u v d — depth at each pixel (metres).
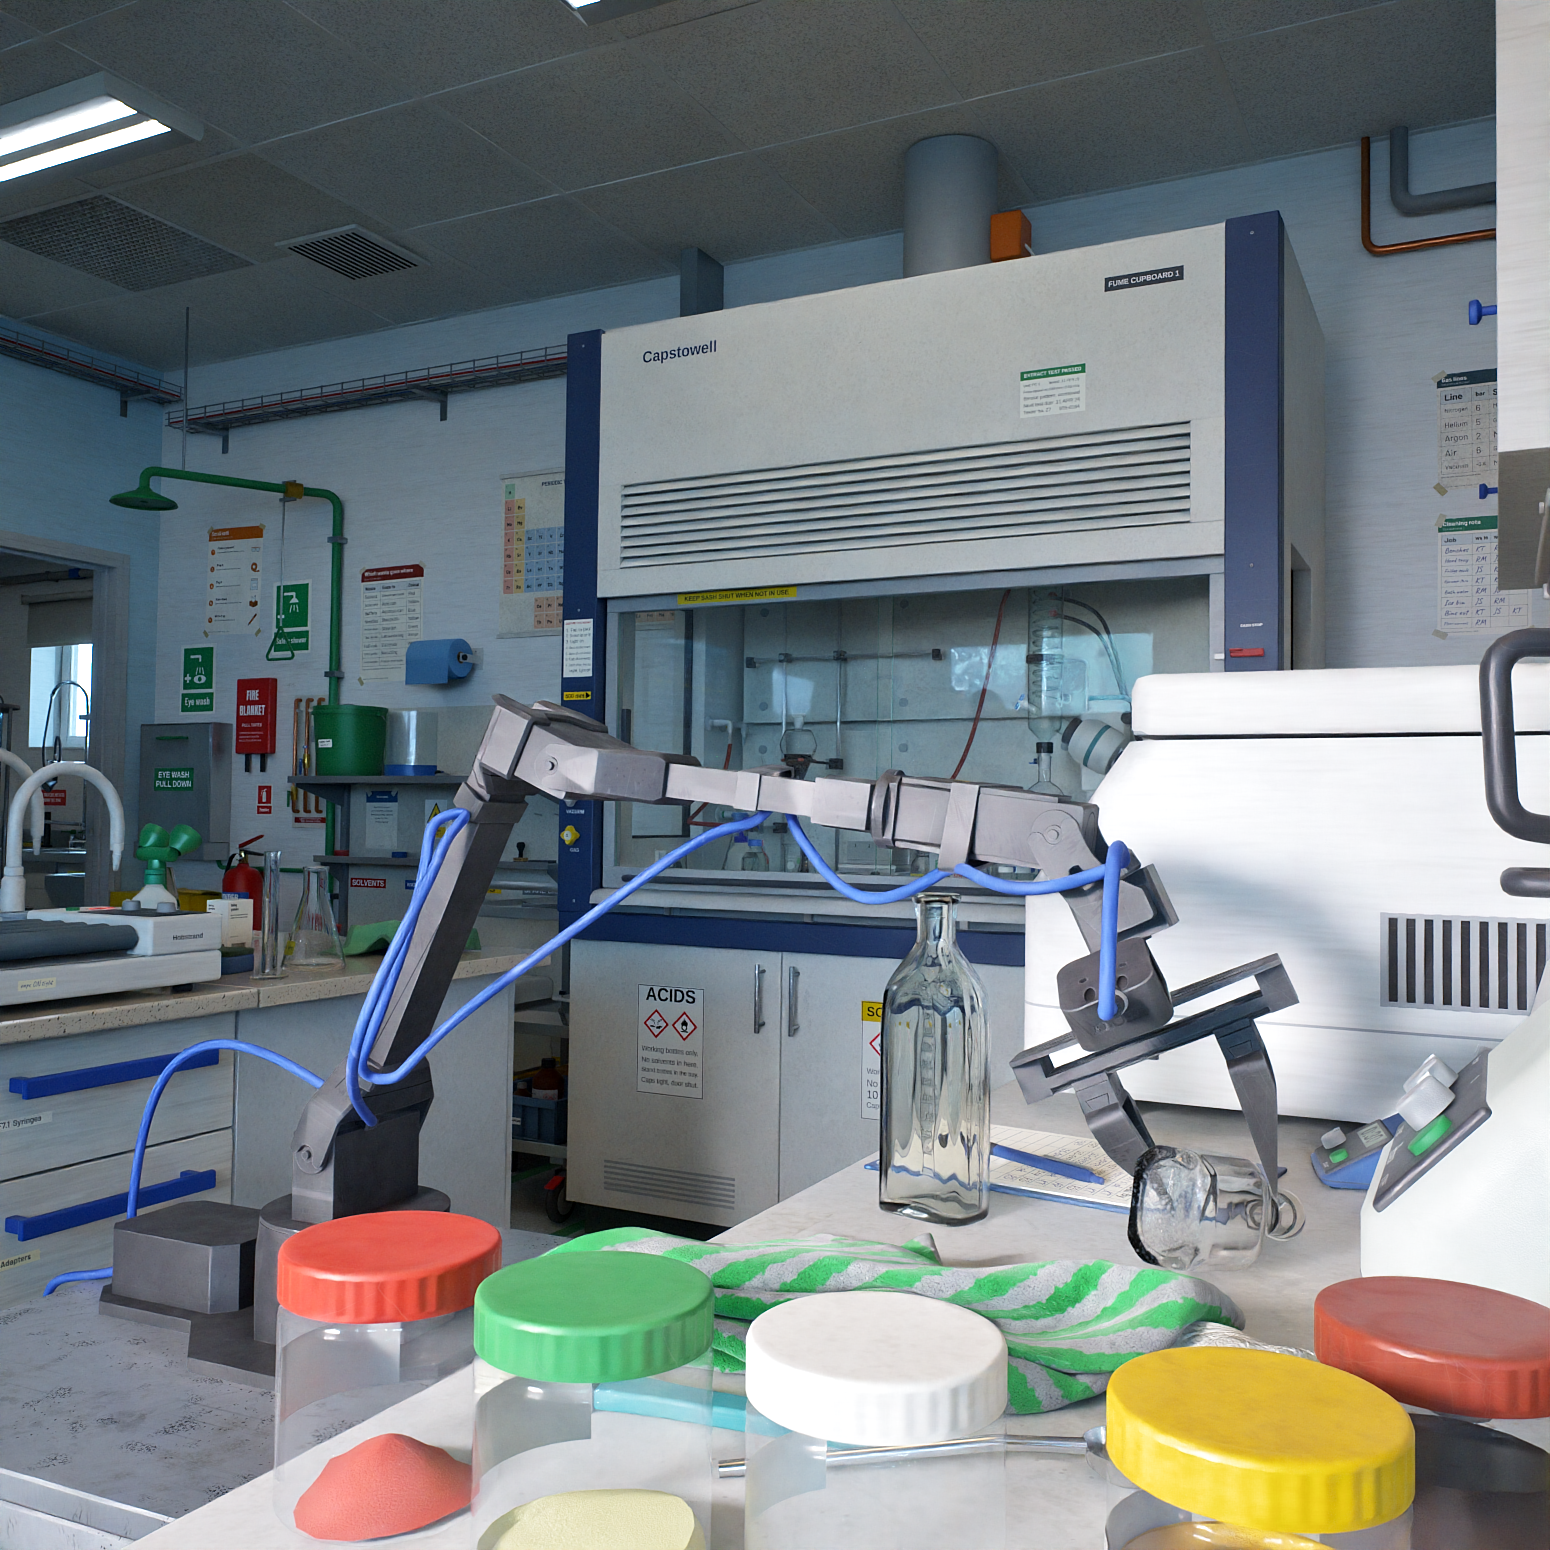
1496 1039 0.927
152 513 5.702
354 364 5.279
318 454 5.347
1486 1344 0.390
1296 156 3.760
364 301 4.929
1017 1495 0.474
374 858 4.936
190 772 5.453
